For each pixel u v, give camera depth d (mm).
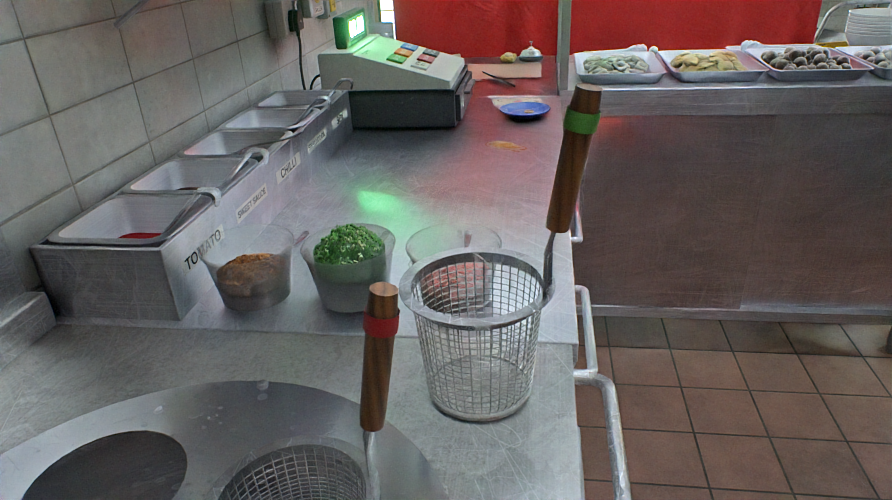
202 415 654
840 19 4509
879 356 2053
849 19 2055
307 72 1802
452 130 1542
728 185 1854
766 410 1859
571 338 755
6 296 793
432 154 1388
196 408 664
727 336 2191
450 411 645
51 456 612
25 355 779
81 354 775
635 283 2043
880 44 2008
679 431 1801
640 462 1707
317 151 1323
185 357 759
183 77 1182
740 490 1607
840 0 4455
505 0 2552
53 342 802
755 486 1616
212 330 809
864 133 1758
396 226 1063
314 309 842
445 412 648
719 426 1811
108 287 822
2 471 597
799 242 1929
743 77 1760
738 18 2474
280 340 781
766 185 1863
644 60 1919
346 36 1536
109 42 978
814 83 1719
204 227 884
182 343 786
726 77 1765
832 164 1809
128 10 1021
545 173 1250
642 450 1745
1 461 609
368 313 477
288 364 737
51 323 828
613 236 1978
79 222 876
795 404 1875
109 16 977
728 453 1719
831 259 1939
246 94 1435
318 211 1136
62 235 844
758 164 1814
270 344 775
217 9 1299
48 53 858
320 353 753
